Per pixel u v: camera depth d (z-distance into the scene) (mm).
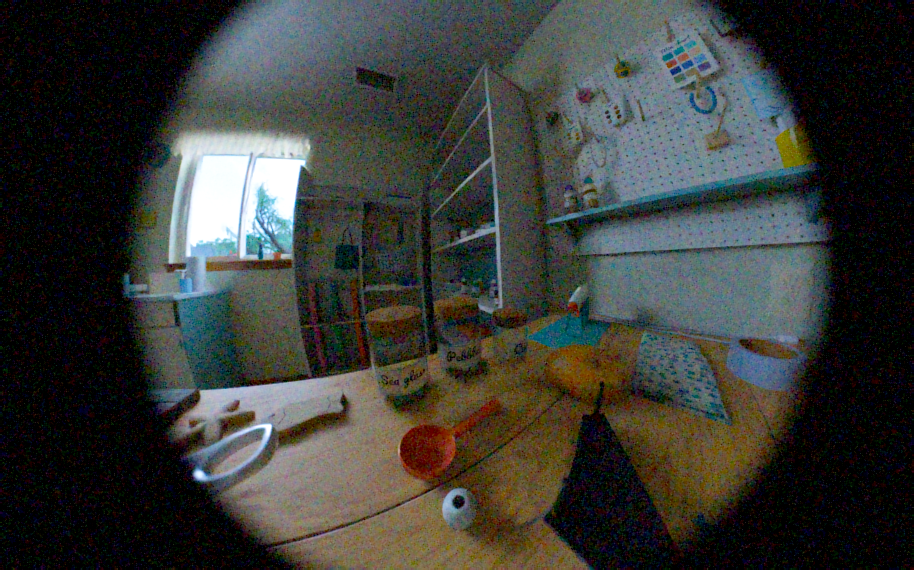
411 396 182
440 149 1174
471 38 623
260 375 720
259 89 521
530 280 641
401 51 650
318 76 639
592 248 518
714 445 59
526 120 680
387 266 1266
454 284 1098
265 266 808
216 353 473
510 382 232
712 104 160
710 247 238
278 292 866
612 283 478
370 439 124
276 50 375
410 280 1345
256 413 105
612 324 401
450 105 1148
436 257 1321
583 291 388
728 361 129
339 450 103
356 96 891
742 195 168
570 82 493
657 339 261
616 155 409
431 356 319
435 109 1175
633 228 399
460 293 1008
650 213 354
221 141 511
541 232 690
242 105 546
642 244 381
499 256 559
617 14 254
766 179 102
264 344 773
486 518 64
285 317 885
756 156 129
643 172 353
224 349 537
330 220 1093
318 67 583
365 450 110
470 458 115
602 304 507
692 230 270
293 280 818
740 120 134
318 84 693
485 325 1137
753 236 160
